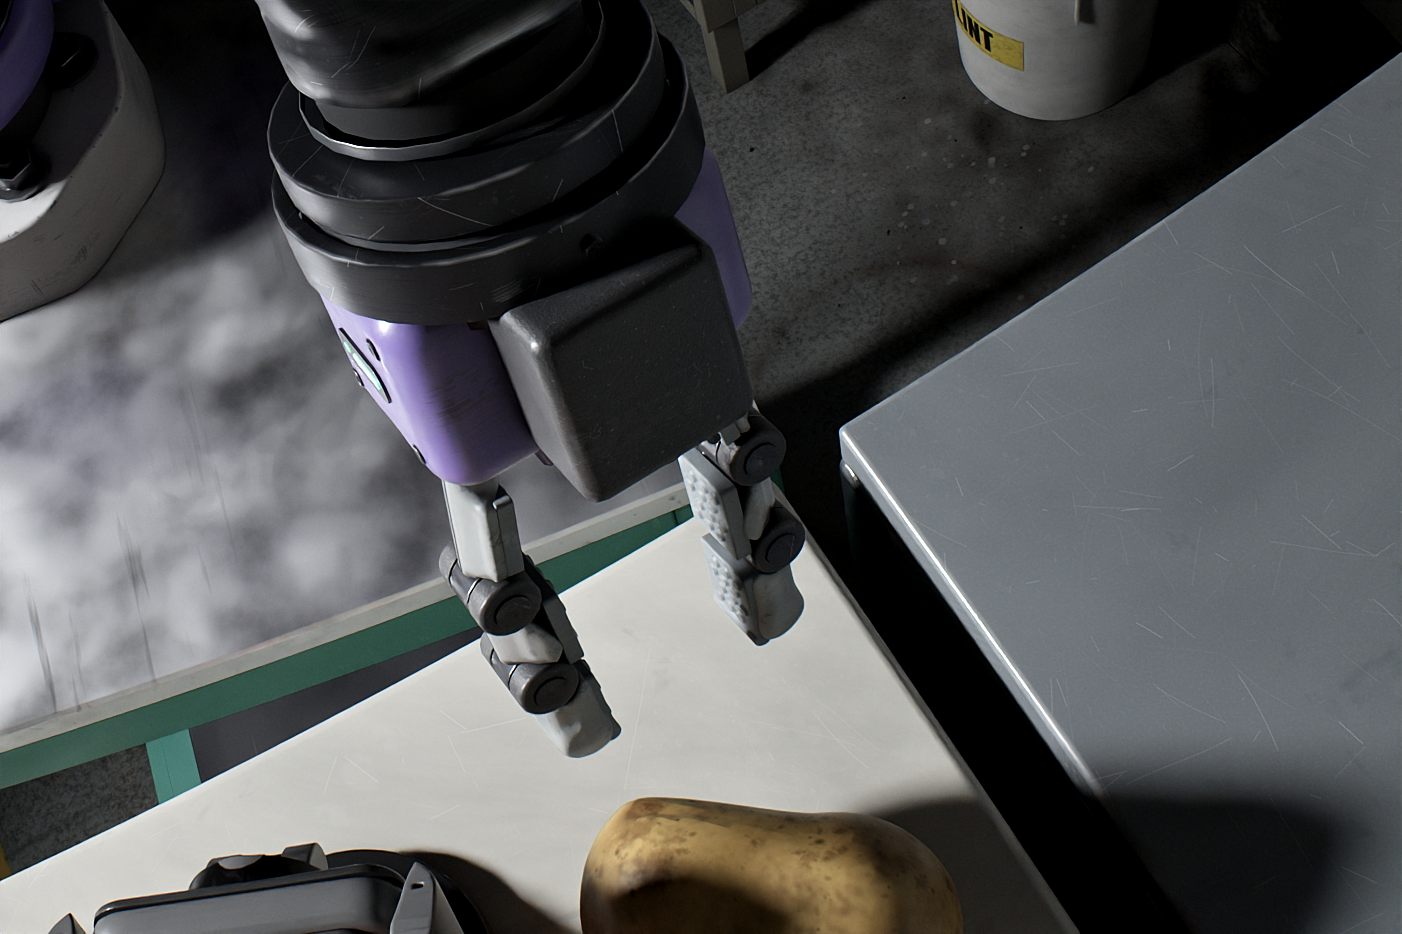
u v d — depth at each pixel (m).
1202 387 0.487
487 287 0.256
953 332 1.556
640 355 0.256
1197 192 1.558
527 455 0.284
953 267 1.596
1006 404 0.505
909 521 0.493
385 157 0.260
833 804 0.448
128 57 0.691
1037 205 1.607
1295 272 0.498
